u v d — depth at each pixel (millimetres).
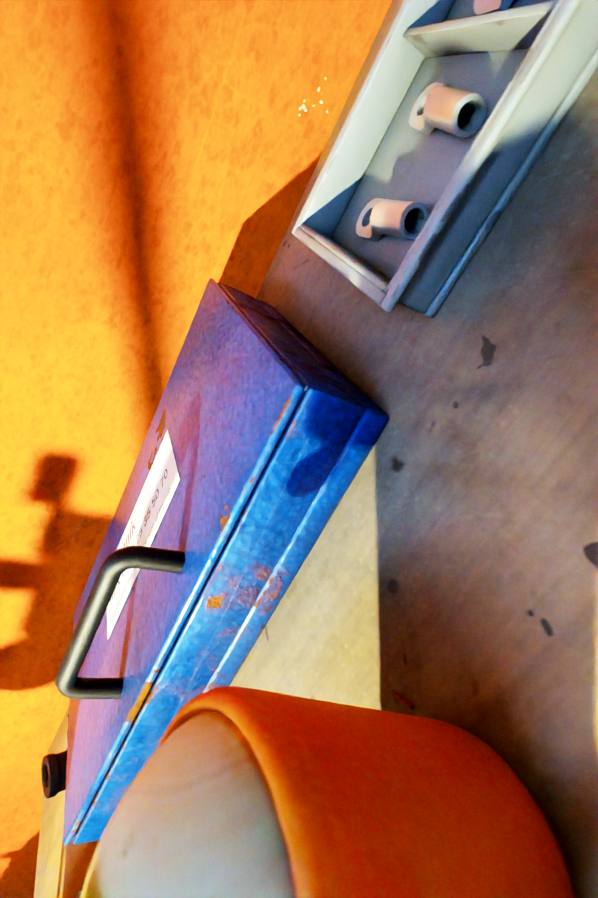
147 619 220
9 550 383
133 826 76
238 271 322
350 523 179
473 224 152
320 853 64
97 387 335
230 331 221
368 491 175
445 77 191
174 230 297
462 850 78
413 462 159
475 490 136
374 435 175
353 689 157
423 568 145
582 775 97
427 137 191
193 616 192
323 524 189
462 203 147
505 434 132
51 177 264
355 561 172
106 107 256
